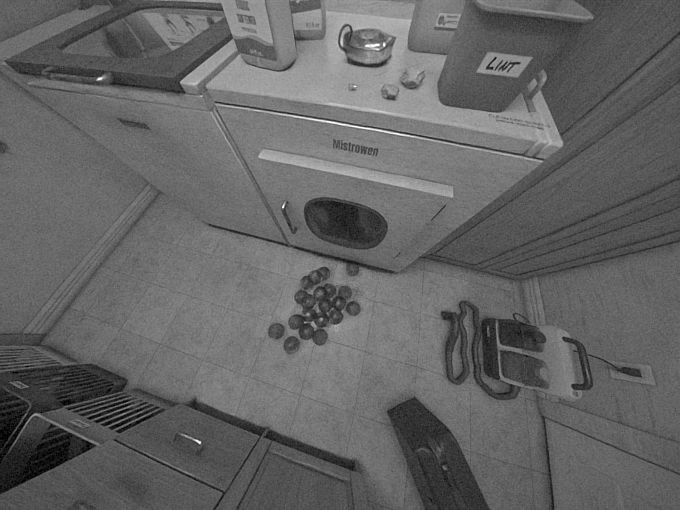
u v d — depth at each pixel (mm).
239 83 358
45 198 893
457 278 1133
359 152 403
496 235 795
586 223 604
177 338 992
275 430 831
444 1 341
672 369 530
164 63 384
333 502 544
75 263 1060
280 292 1099
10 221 806
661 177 422
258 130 421
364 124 344
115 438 529
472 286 1112
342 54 412
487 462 778
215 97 374
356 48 358
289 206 628
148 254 1204
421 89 348
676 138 352
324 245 871
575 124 395
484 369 919
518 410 855
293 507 496
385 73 374
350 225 1015
